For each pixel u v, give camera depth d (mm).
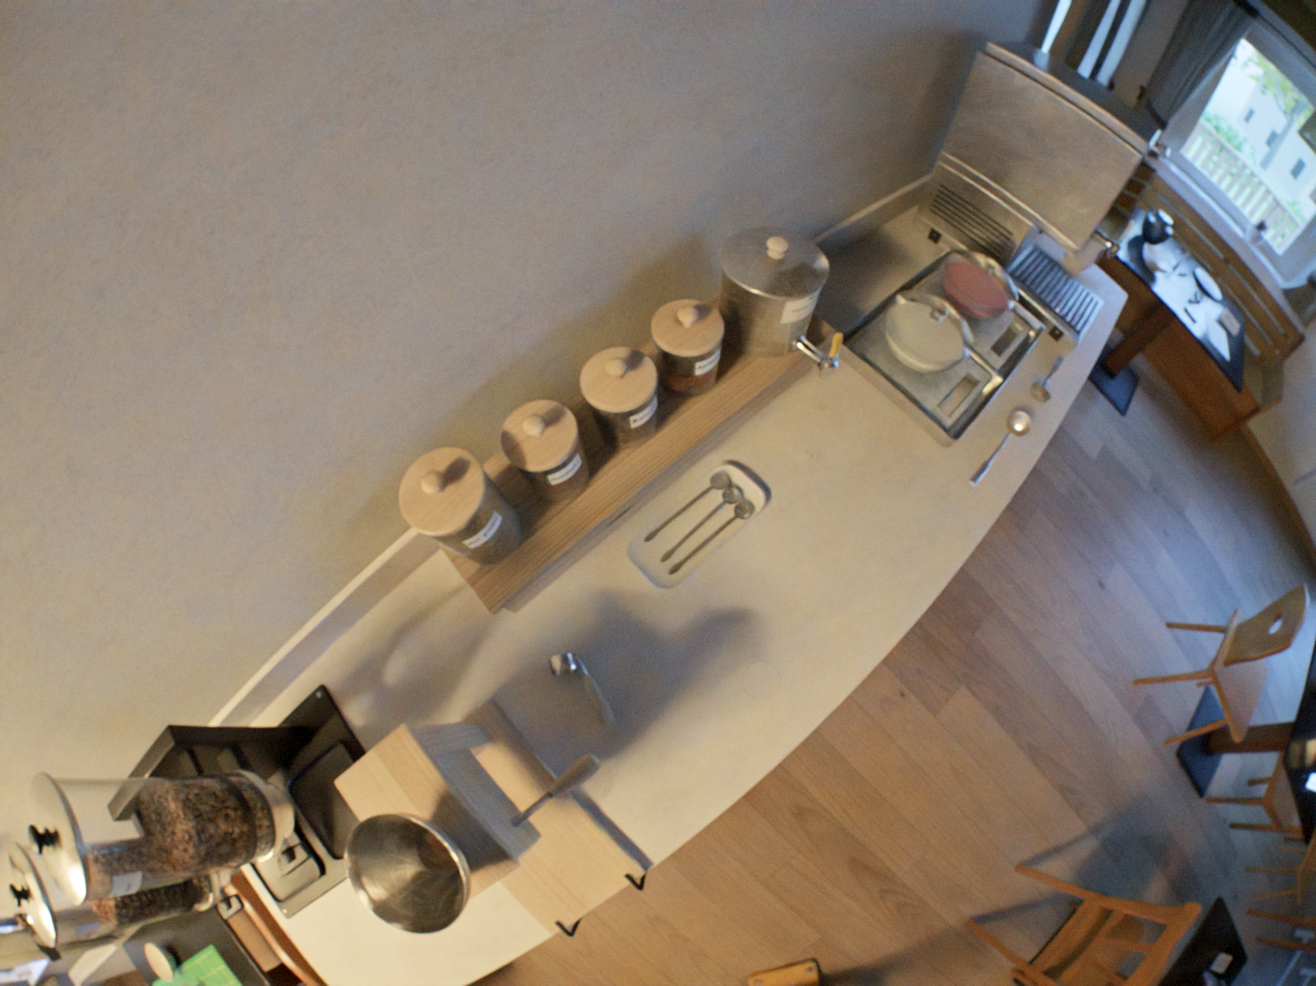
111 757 463
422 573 813
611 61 361
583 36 320
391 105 276
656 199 573
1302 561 1479
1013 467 829
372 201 338
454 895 398
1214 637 1451
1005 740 1449
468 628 780
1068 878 1219
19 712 266
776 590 780
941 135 885
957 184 856
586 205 511
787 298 626
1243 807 1106
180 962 609
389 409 545
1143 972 453
